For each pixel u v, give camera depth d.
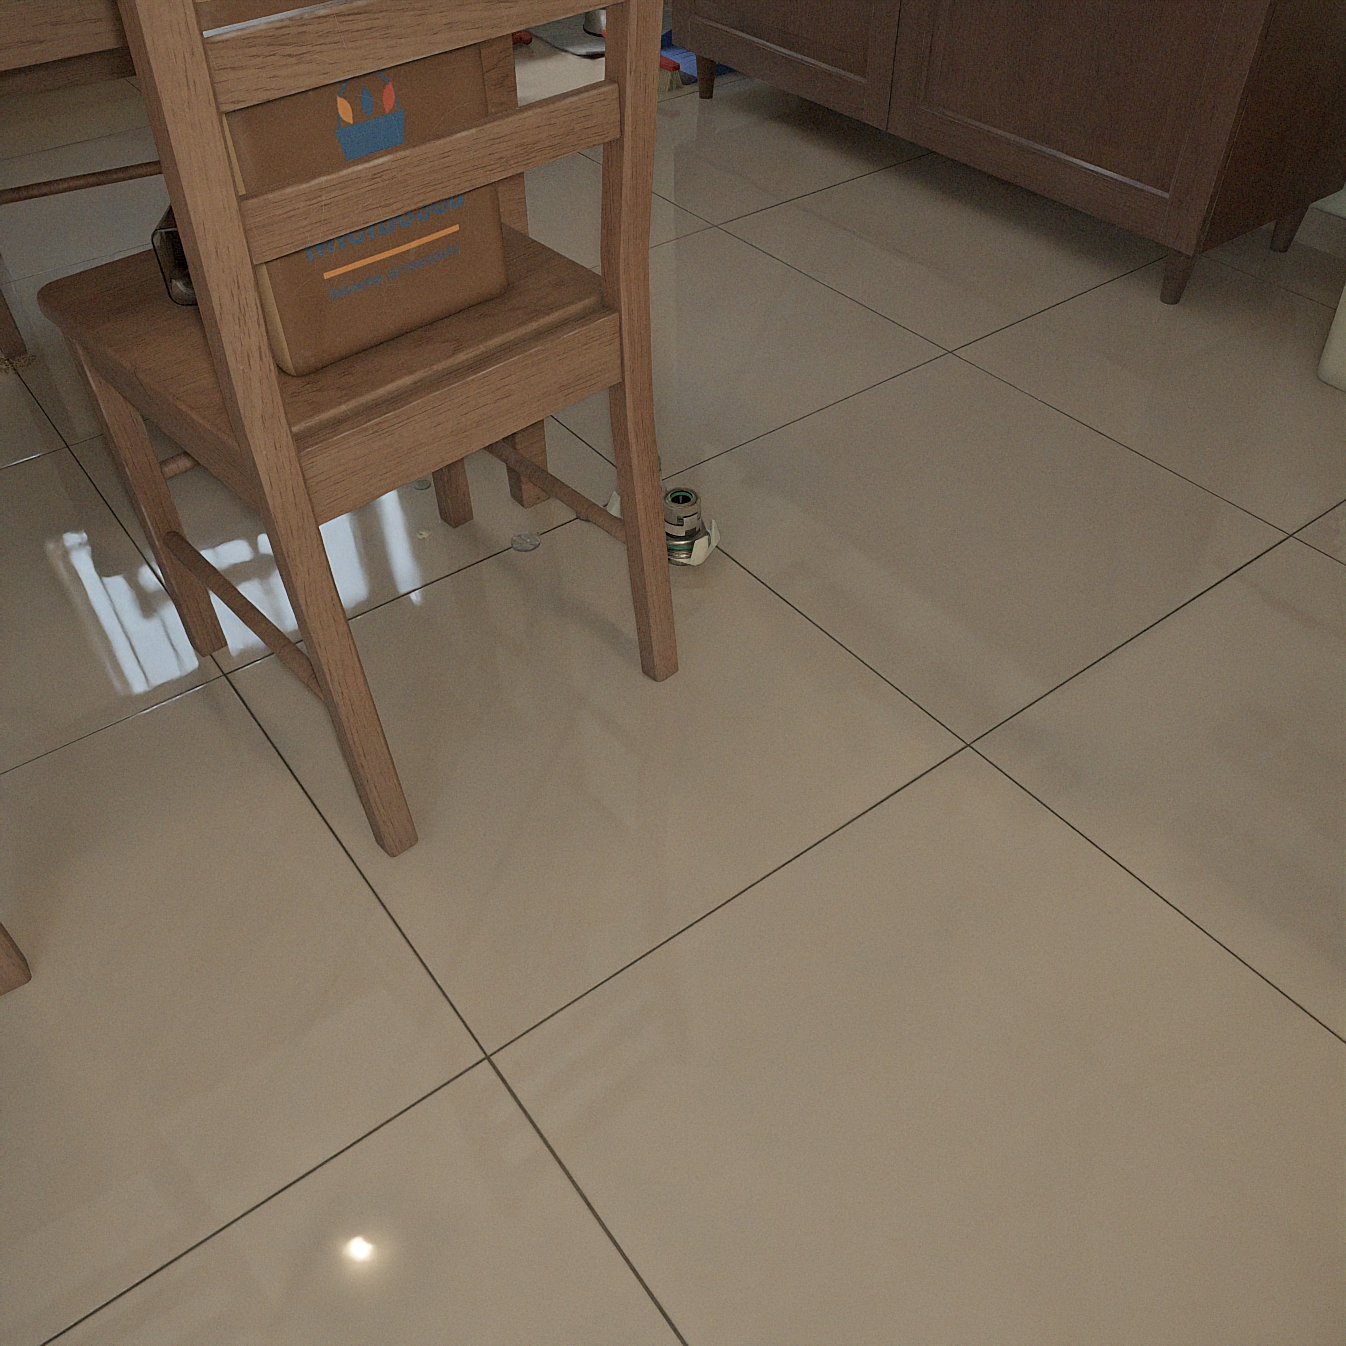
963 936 1.111
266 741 1.302
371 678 1.371
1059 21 1.875
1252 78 1.690
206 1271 0.907
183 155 0.706
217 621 1.384
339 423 0.937
